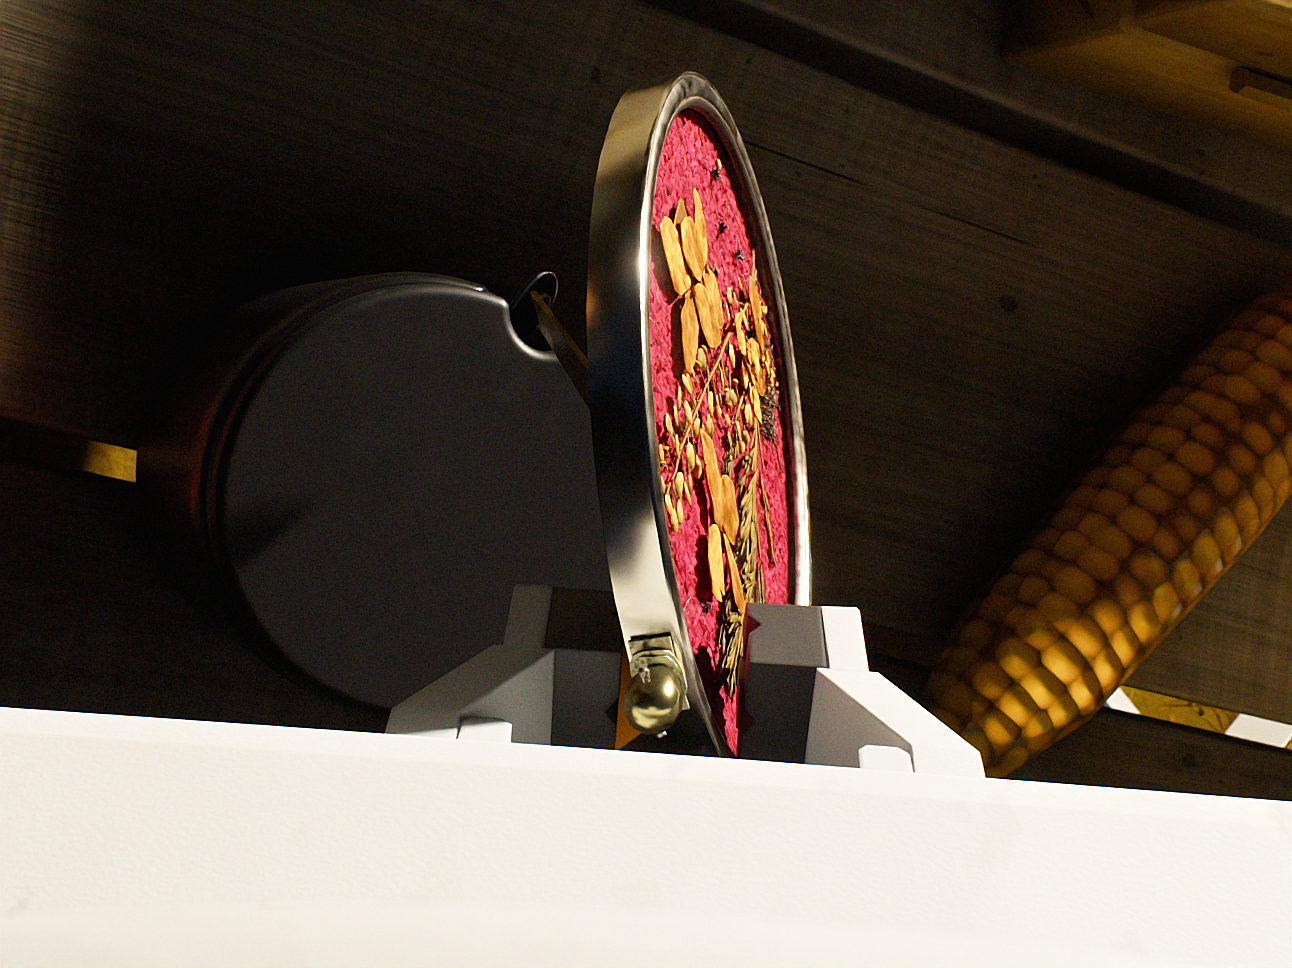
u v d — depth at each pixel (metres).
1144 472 0.459
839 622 0.224
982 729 0.439
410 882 0.163
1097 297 0.494
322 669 0.319
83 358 0.387
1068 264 0.490
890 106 0.463
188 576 0.343
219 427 0.316
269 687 0.408
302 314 0.321
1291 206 0.520
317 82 0.403
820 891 0.165
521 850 0.167
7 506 0.383
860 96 0.459
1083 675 0.442
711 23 0.468
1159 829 0.176
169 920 0.059
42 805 0.169
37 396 0.384
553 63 0.425
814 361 0.460
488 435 0.328
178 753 0.177
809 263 0.457
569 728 0.220
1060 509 0.465
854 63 0.472
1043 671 0.440
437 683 0.205
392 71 0.410
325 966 0.056
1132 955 0.160
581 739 0.221
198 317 0.396
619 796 0.175
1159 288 0.503
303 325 0.315
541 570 0.334
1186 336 0.508
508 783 0.176
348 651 0.320
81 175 0.384
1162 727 0.516
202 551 0.319
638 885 0.164
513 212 0.424
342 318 0.315
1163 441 0.463
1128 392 0.501
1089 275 0.493
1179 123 0.501
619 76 0.432
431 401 0.323
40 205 0.381
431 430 0.324
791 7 0.450
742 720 0.223
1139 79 0.468
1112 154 0.499
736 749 0.228
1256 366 0.471
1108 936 0.162
